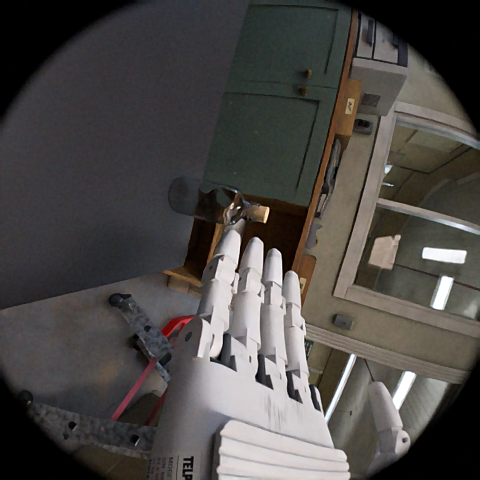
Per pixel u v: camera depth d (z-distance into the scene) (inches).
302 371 4.49
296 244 55.10
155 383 75.95
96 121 5.53
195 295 64.92
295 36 36.29
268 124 38.40
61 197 5.28
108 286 45.53
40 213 4.90
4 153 3.78
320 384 296.54
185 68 7.91
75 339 40.42
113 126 6.05
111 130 6.03
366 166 51.23
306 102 36.33
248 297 4.52
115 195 6.86
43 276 5.33
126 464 46.57
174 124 8.39
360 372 232.87
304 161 36.81
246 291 4.62
